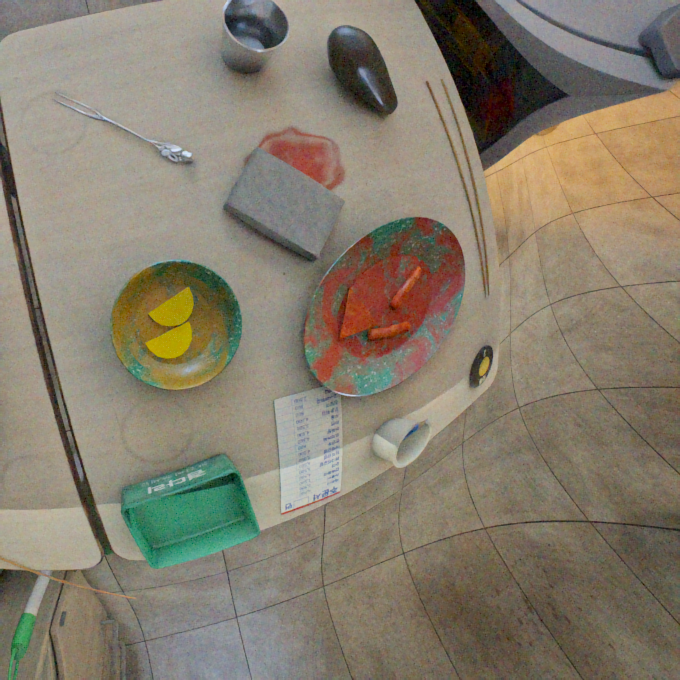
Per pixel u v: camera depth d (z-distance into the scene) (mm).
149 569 1055
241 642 961
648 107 1360
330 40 523
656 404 1114
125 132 549
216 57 568
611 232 1241
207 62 566
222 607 993
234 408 489
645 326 1166
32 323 510
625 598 1012
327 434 478
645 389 1122
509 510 1037
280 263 520
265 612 981
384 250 511
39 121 552
